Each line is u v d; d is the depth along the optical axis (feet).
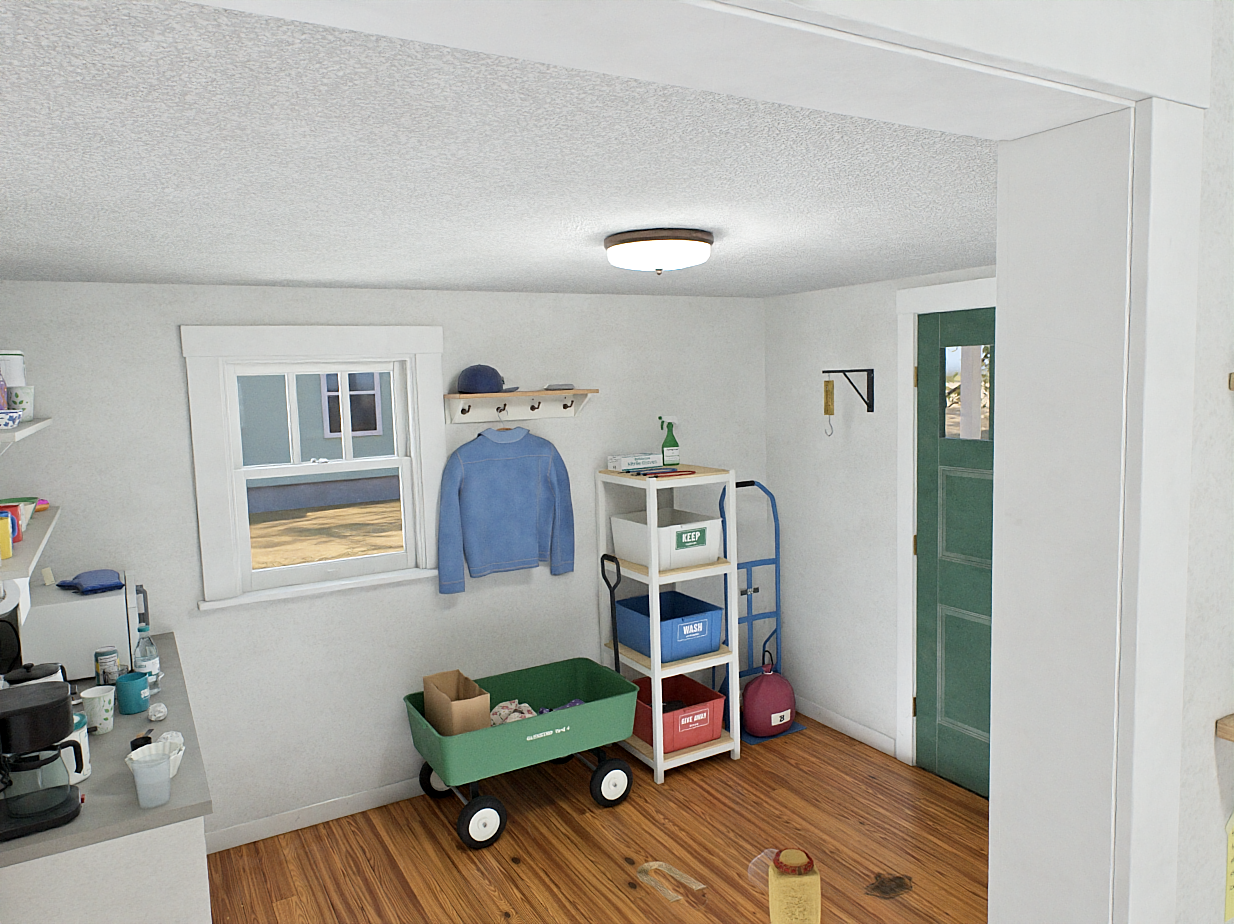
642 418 13.705
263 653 11.047
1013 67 2.167
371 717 11.818
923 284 11.863
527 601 12.900
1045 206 2.726
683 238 7.408
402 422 12.081
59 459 9.785
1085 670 2.726
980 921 9.077
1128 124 2.488
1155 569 2.614
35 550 7.072
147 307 10.122
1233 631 3.005
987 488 11.236
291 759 11.316
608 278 11.065
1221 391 2.849
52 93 3.588
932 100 2.363
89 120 3.961
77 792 6.154
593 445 13.288
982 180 5.857
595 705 11.445
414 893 9.886
